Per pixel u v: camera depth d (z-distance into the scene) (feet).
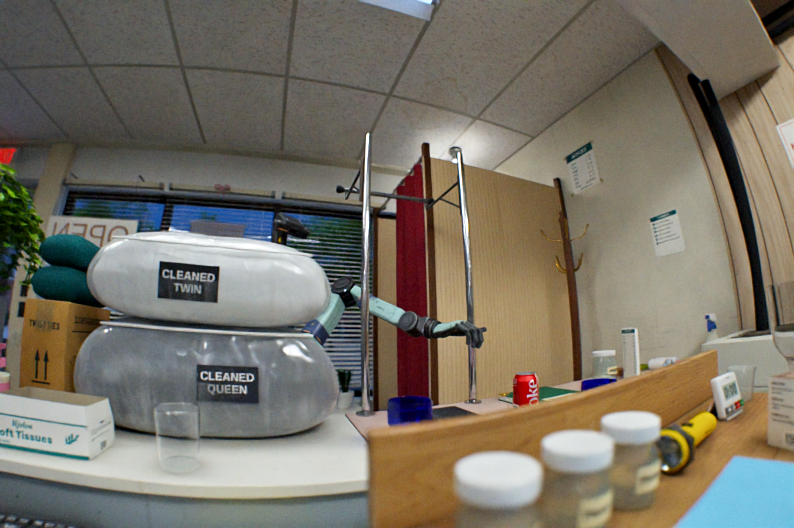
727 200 3.160
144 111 5.355
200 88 5.079
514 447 0.956
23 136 4.891
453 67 5.090
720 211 3.267
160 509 1.048
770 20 2.070
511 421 0.972
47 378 1.386
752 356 1.733
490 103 6.012
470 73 5.219
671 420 1.331
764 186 2.649
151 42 3.771
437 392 4.392
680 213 3.875
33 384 1.329
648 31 3.680
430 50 4.716
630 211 4.759
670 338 3.913
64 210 5.651
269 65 4.828
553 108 6.014
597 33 3.972
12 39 2.643
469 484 0.581
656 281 4.244
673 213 3.981
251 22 3.875
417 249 5.177
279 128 6.679
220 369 1.752
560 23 3.923
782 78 2.209
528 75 5.152
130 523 0.967
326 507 1.337
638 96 4.443
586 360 5.432
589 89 5.303
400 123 6.743
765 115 2.517
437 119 6.604
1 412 0.868
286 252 2.043
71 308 1.584
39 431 0.945
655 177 4.277
